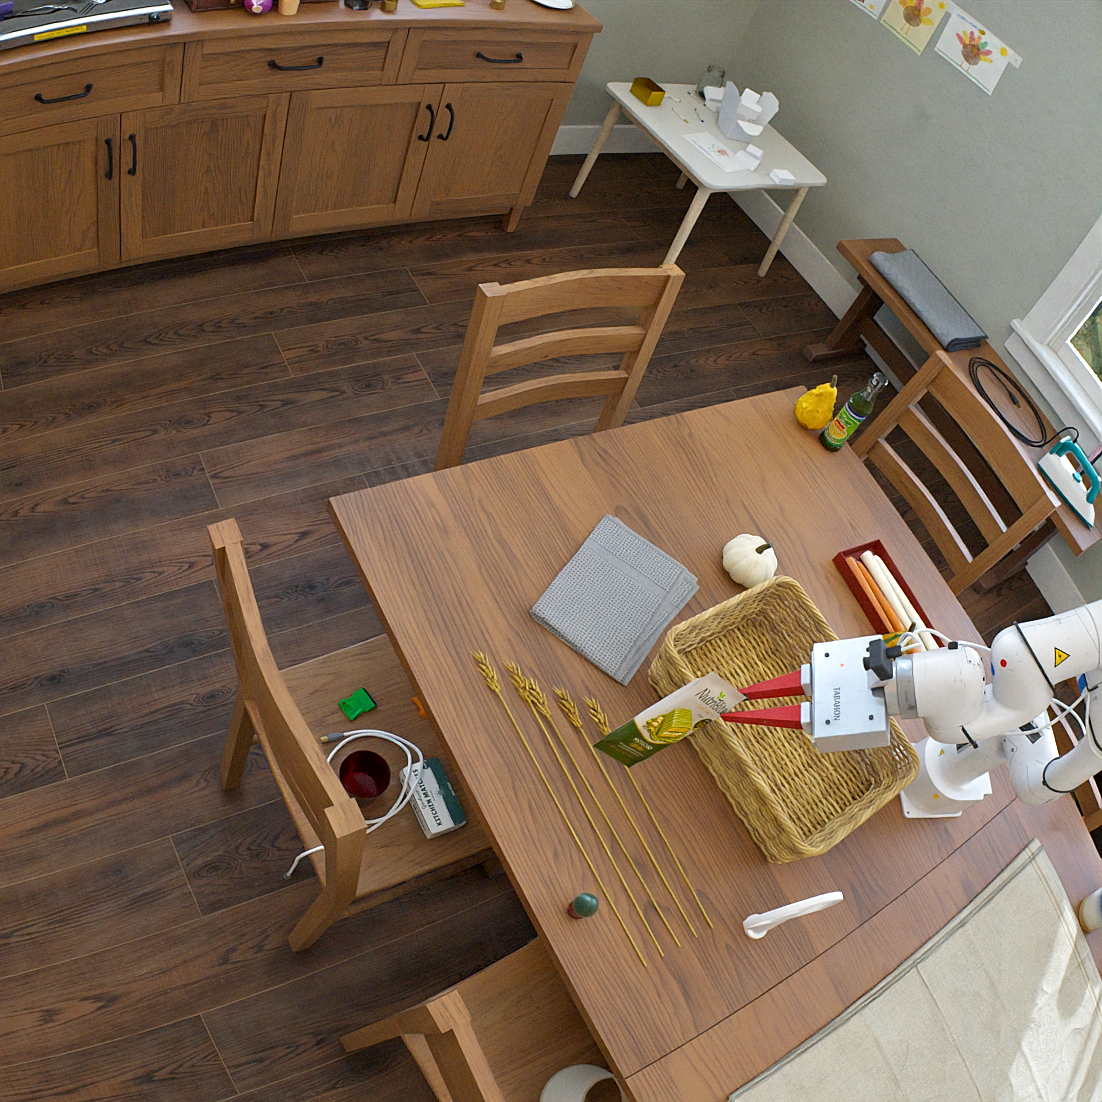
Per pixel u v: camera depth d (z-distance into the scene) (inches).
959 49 94.89
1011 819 53.10
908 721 55.34
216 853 68.95
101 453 86.21
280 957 65.72
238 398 94.08
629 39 120.80
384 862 54.61
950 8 92.68
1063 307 96.07
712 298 124.59
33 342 91.46
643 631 53.53
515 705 49.31
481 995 51.37
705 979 43.15
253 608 40.35
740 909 45.75
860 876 48.41
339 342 101.92
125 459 86.56
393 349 103.34
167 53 74.55
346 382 98.89
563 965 42.06
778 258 135.80
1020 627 37.08
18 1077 53.91
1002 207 99.95
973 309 109.80
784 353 122.08
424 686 48.60
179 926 64.93
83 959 61.24
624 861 45.85
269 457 90.98
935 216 110.24
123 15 70.05
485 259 116.43
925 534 109.93
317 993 64.87
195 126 84.02
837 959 45.21
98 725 71.93
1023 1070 42.18
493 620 51.88
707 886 46.09
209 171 89.86
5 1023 56.18
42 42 68.32
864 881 48.28
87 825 67.18
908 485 72.43
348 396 97.86
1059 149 88.10
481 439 99.16
